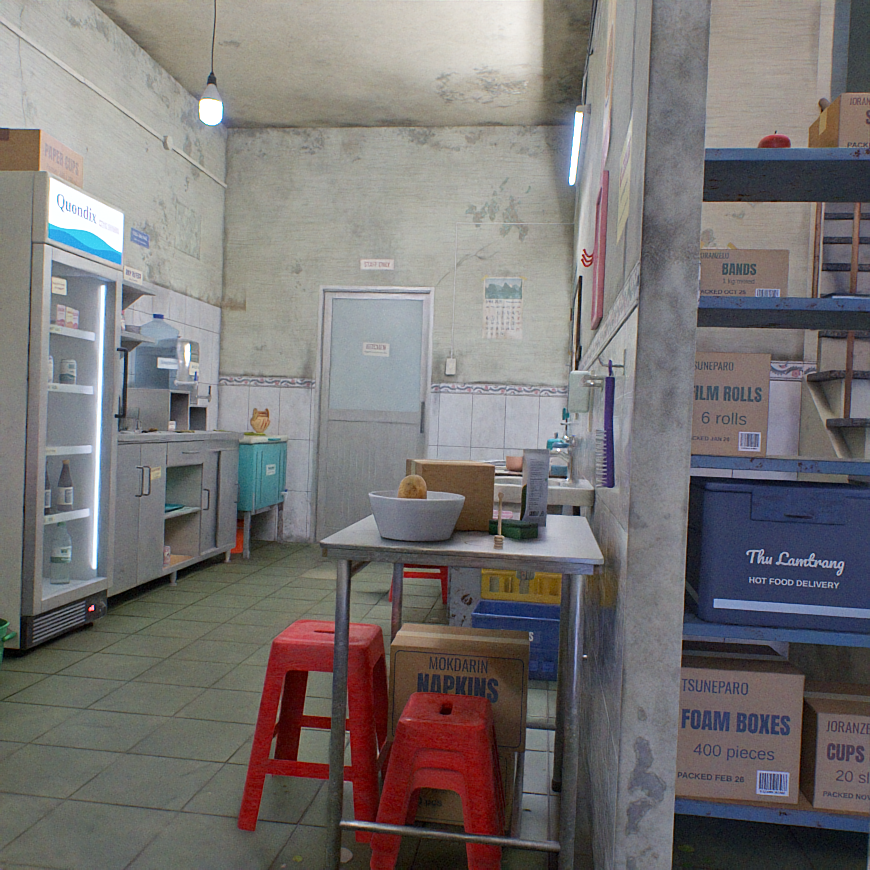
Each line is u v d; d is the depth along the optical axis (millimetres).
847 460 1952
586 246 3785
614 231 2087
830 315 1921
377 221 6382
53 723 2600
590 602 2413
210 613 4103
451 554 1596
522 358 6248
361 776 1963
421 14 4577
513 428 6266
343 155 6410
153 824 1994
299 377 6486
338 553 1630
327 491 6546
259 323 6523
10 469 3230
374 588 4866
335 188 6423
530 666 3391
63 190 3299
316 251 6451
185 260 5887
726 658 2022
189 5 4579
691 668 1932
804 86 3300
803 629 1880
